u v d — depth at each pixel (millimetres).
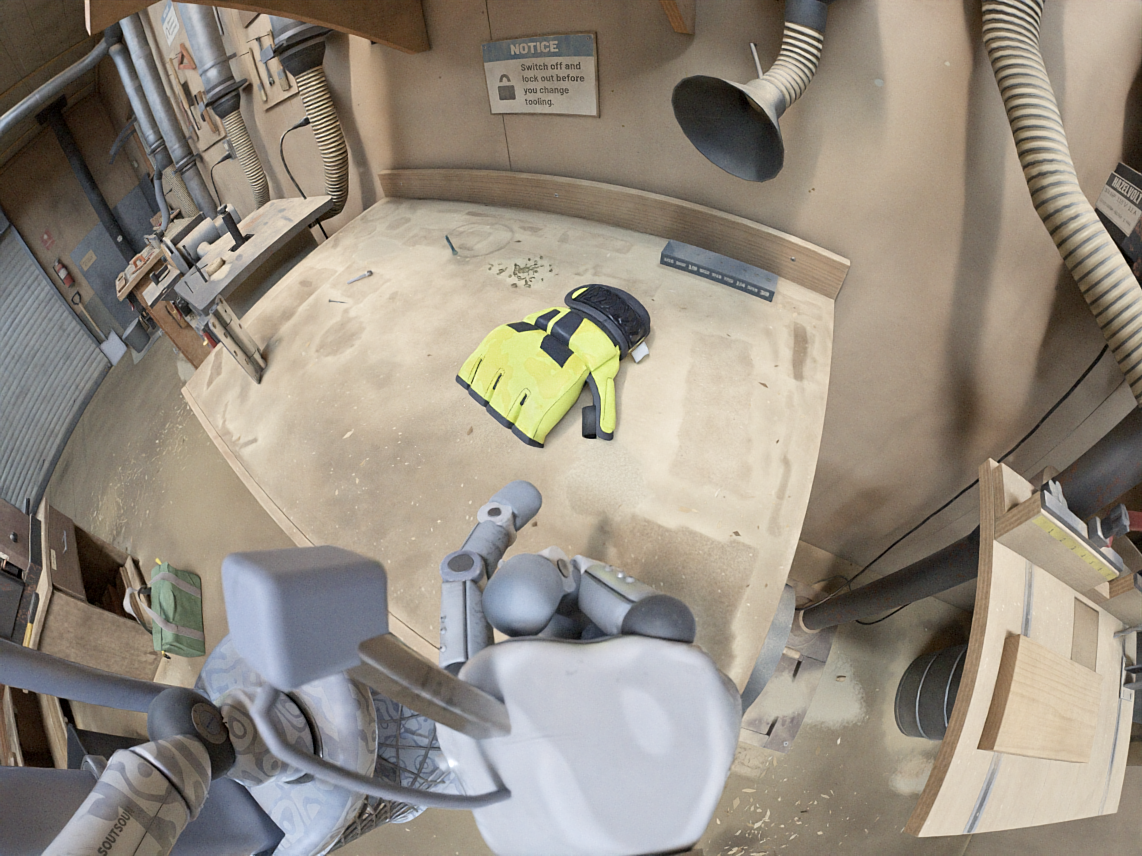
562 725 66
